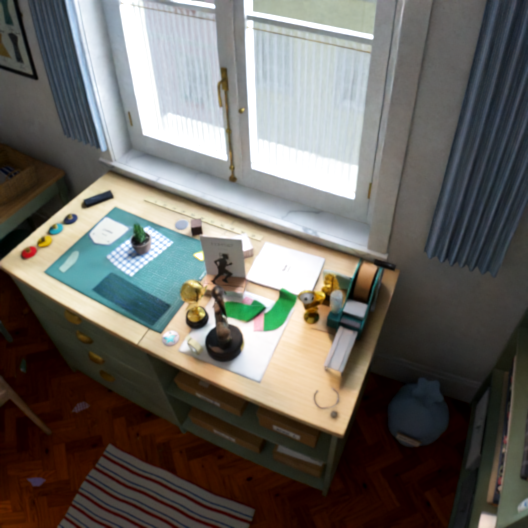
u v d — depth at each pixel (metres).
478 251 1.456
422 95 1.345
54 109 2.052
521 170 1.258
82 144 2.107
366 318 1.479
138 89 1.964
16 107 2.182
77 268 1.576
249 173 1.945
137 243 1.652
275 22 1.539
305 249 1.781
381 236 1.678
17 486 1.455
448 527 1.504
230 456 1.784
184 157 2.047
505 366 1.796
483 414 1.782
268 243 1.777
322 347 1.419
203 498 1.598
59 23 1.619
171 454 1.753
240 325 1.462
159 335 1.394
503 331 1.747
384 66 1.468
